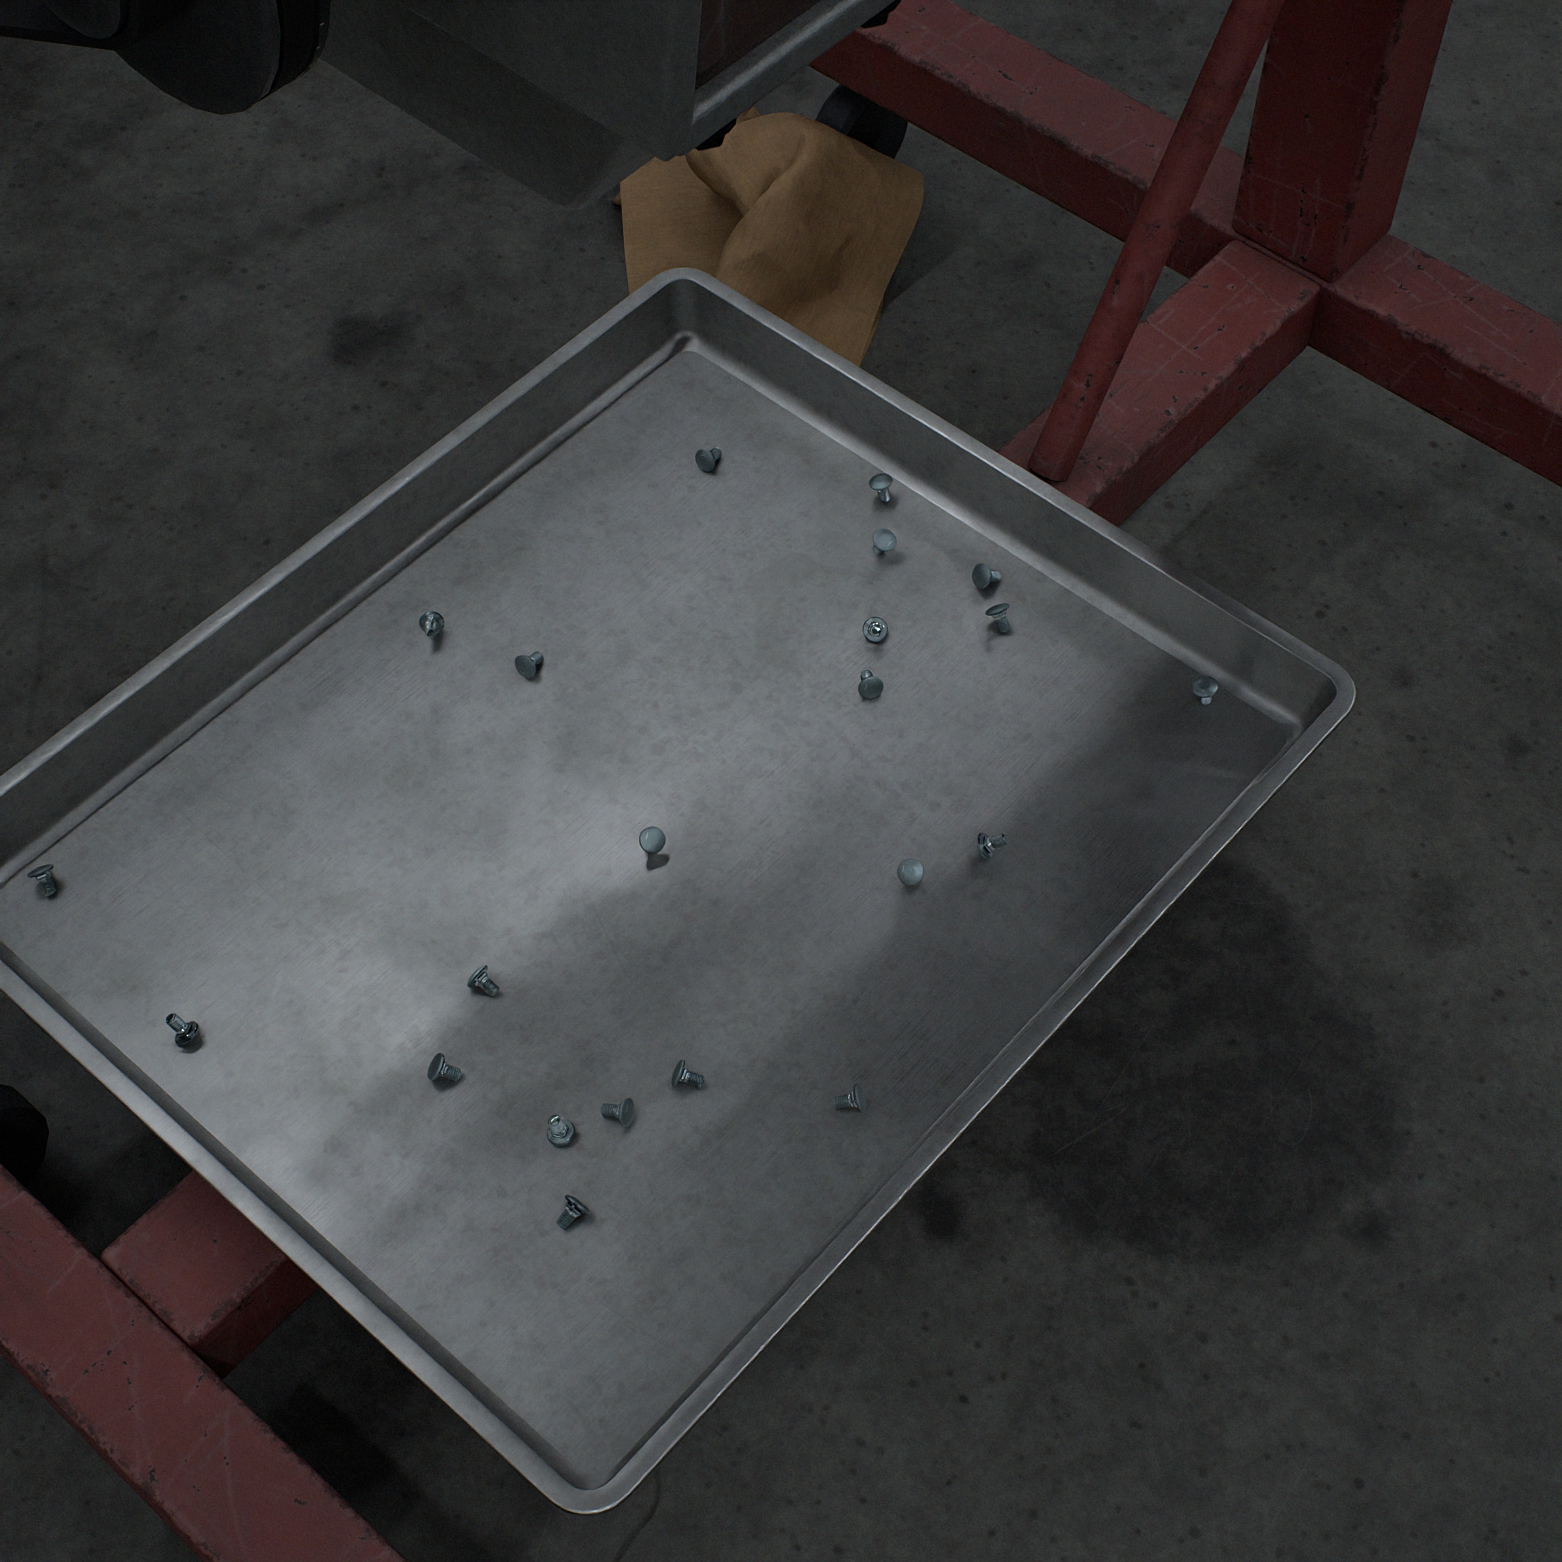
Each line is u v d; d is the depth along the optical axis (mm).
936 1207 1113
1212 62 1074
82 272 1491
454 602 1122
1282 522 1362
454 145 1560
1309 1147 1130
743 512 1155
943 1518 1027
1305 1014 1172
